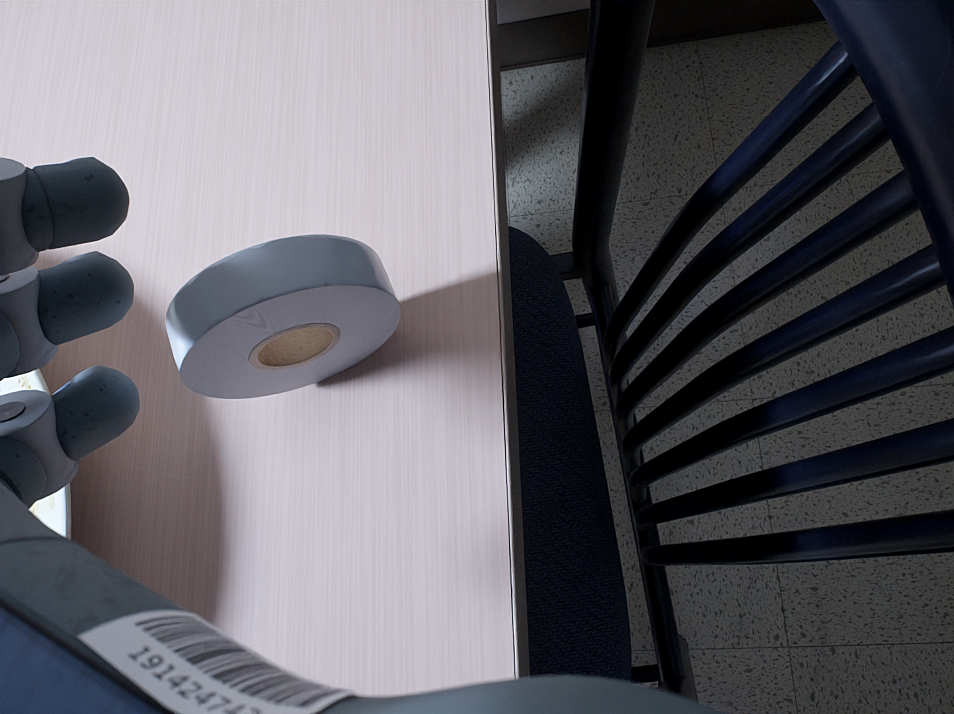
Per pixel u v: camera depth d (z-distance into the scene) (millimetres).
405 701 52
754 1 1033
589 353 1007
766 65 1069
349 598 257
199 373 235
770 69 1066
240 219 310
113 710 53
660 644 588
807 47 1063
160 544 278
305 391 282
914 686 822
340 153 309
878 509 879
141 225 321
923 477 878
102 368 229
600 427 976
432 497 261
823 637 855
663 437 956
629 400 457
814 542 264
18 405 210
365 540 262
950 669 819
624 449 495
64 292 207
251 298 211
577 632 493
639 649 893
